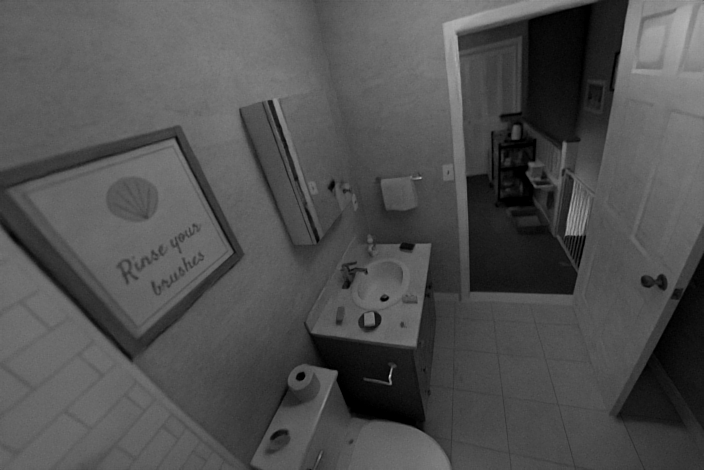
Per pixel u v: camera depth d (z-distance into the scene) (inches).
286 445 35.86
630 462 44.95
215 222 32.36
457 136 63.31
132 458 22.28
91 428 19.83
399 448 42.92
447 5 51.06
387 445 43.72
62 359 18.60
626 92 45.76
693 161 30.97
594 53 138.16
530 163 116.84
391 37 57.19
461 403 61.89
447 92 59.48
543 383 60.94
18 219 16.56
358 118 69.23
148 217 25.00
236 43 36.63
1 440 15.46
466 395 63.21
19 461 16.08
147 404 23.87
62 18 19.26
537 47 157.32
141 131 24.89
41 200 17.94
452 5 50.81
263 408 38.64
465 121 169.12
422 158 69.41
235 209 35.93
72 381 19.02
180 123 28.74
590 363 61.89
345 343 49.68
